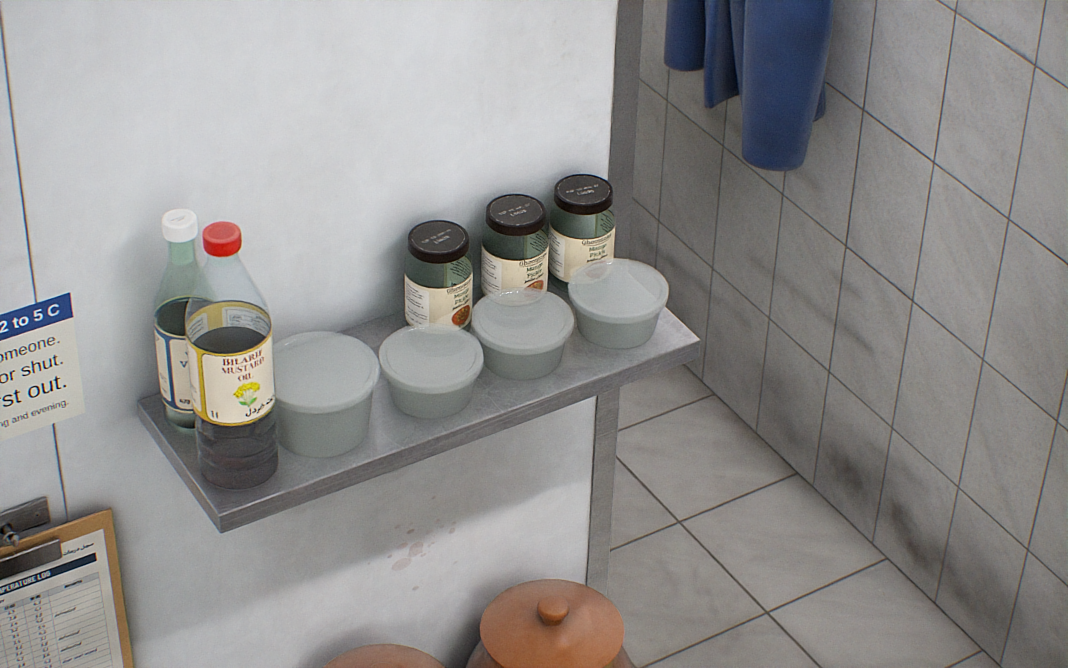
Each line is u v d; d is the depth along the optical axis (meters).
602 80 2.289
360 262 2.246
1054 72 3.378
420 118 2.183
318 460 2.114
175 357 2.081
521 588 2.605
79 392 2.137
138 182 2.038
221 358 1.971
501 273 2.273
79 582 2.247
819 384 4.275
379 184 2.202
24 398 2.103
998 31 3.468
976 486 3.911
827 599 4.150
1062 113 3.392
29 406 2.111
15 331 2.053
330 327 2.273
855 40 3.820
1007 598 3.927
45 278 2.040
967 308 3.775
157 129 2.017
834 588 4.175
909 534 4.152
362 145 2.162
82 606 2.268
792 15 3.658
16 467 2.145
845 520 4.333
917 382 3.978
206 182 2.082
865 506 4.261
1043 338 3.612
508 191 2.304
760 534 4.295
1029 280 3.598
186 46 1.983
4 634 2.229
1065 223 3.470
